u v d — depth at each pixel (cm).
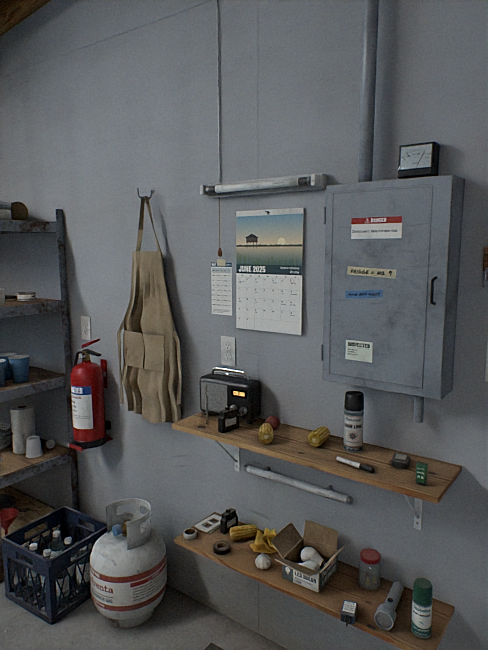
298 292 174.7
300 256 172.7
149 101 206.1
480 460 147.5
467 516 151.7
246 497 201.7
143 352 215.8
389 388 148.3
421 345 141.3
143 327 212.0
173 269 209.8
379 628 148.3
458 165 141.3
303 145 168.2
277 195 176.4
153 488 234.2
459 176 141.5
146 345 213.1
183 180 200.7
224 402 188.1
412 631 146.7
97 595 205.9
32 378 252.5
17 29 251.2
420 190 136.4
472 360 145.4
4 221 225.3
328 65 159.9
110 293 235.2
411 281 140.7
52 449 266.3
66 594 222.3
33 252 267.5
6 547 224.3
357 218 147.7
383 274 145.1
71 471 264.3
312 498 183.3
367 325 149.9
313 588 163.8
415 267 139.6
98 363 246.9
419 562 162.4
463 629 156.8
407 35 145.1
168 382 209.9
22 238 271.8
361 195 146.1
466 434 148.9
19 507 283.5
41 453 259.4
